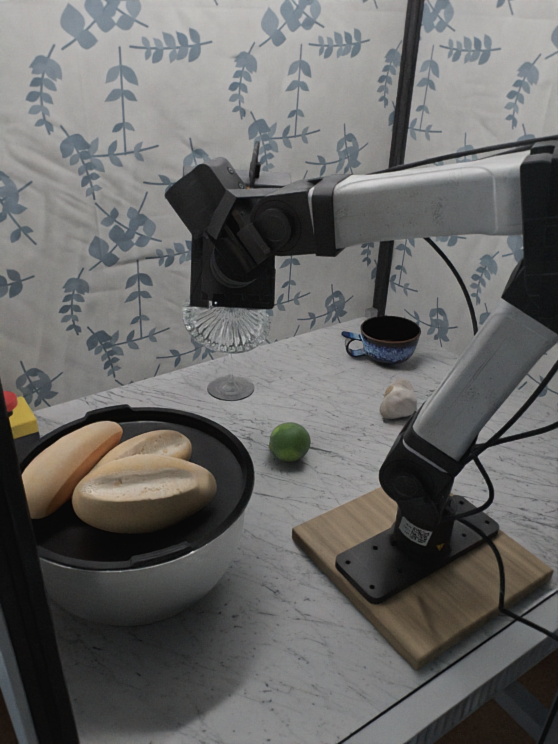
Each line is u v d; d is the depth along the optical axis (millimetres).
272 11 919
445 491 708
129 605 584
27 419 873
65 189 866
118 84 845
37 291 906
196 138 939
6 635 298
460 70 1013
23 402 908
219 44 897
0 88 771
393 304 1286
